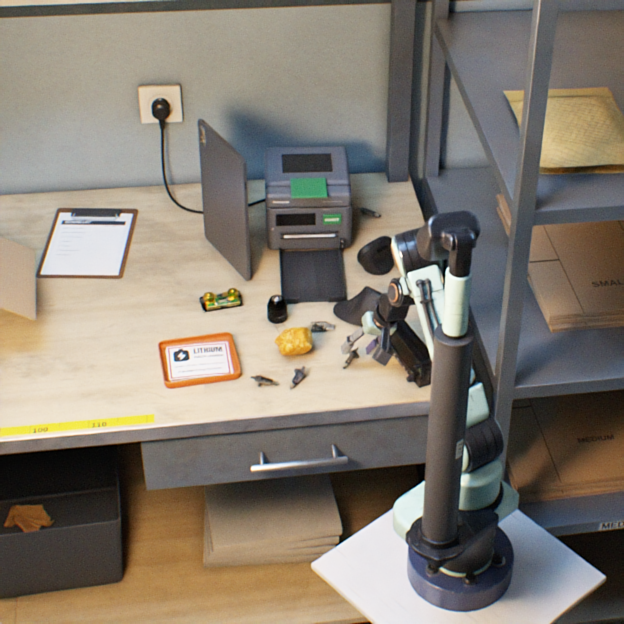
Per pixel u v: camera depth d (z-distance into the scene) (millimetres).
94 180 2774
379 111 2804
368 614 2029
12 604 2653
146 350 2362
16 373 2295
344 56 2711
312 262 2595
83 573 2664
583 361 2395
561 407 2814
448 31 2613
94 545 2617
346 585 2072
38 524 2812
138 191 2777
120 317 2434
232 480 2335
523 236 2128
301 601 2695
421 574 2040
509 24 2652
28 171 2732
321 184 2568
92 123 2694
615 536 3015
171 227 2676
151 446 2251
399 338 2339
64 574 2654
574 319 2468
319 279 2551
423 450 2379
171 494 2918
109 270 2542
